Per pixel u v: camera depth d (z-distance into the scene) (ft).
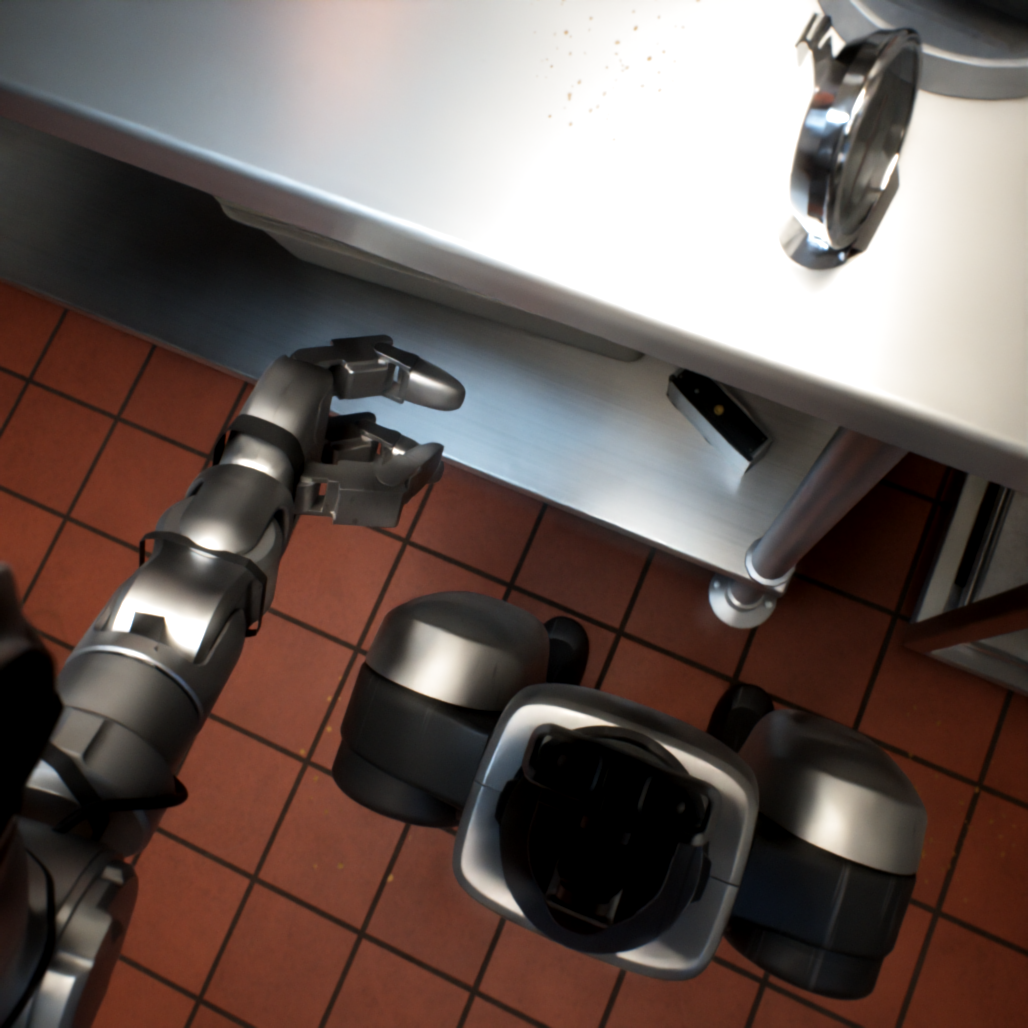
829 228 1.050
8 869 0.770
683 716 3.942
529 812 1.374
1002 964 3.629
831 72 1.001
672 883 1.334
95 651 1.279
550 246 1.229
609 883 1.226
